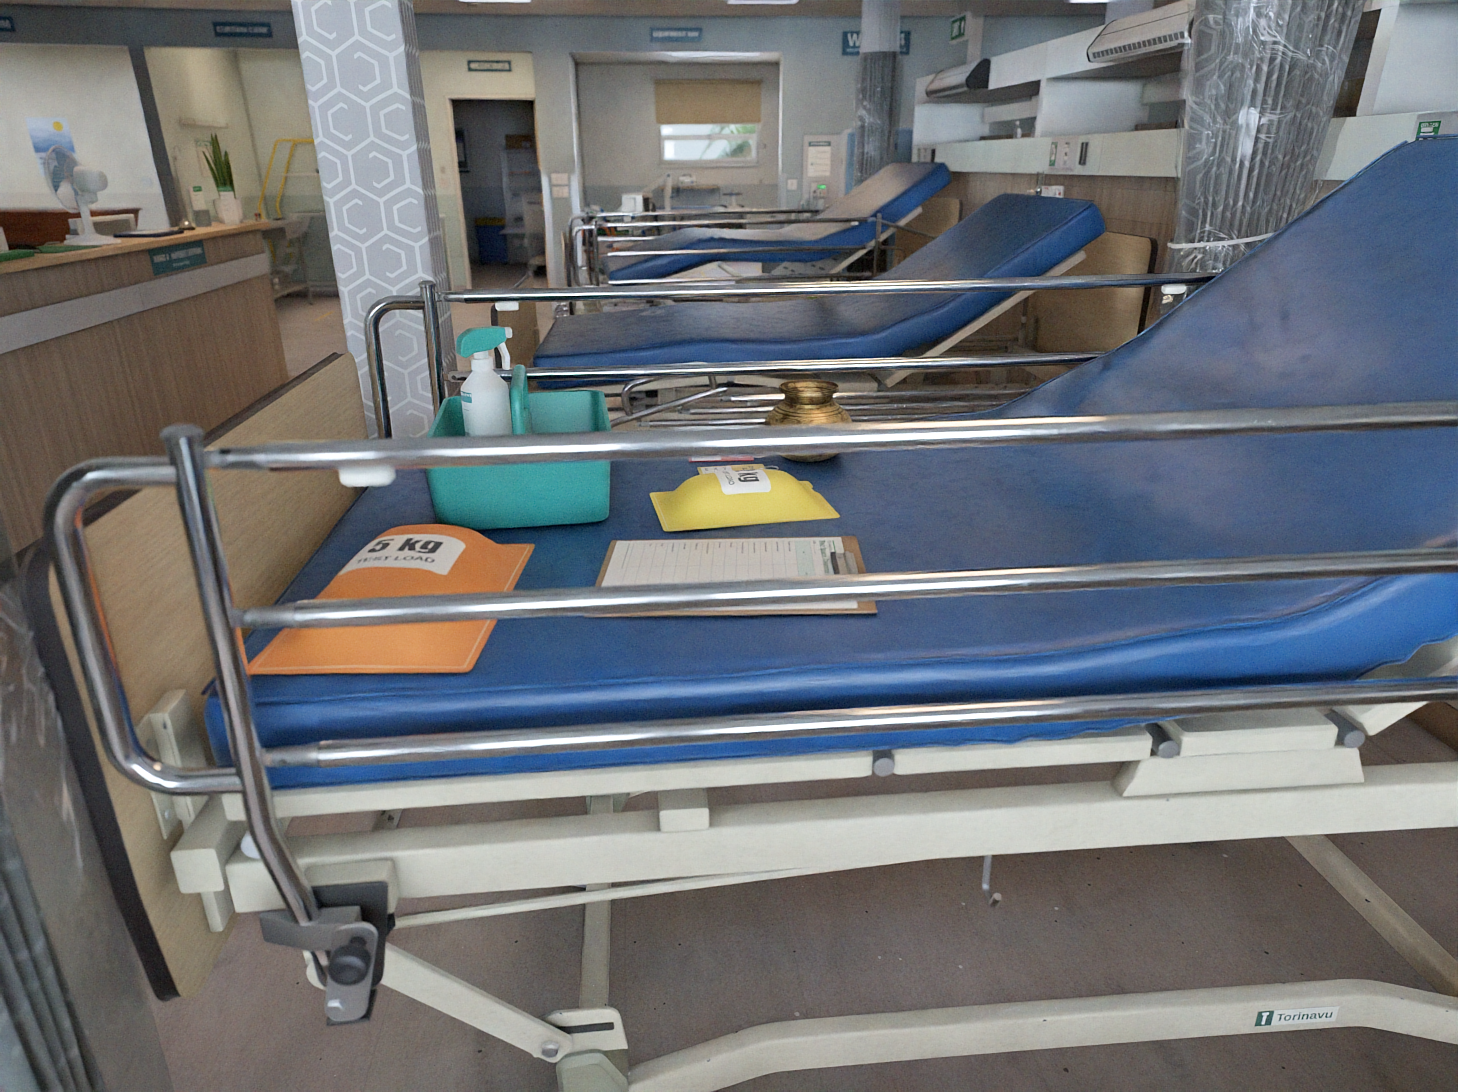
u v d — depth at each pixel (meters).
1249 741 1.049
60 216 8.464
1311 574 0.895
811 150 8.865
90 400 4.018
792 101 8.709
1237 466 1.255
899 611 1.061
